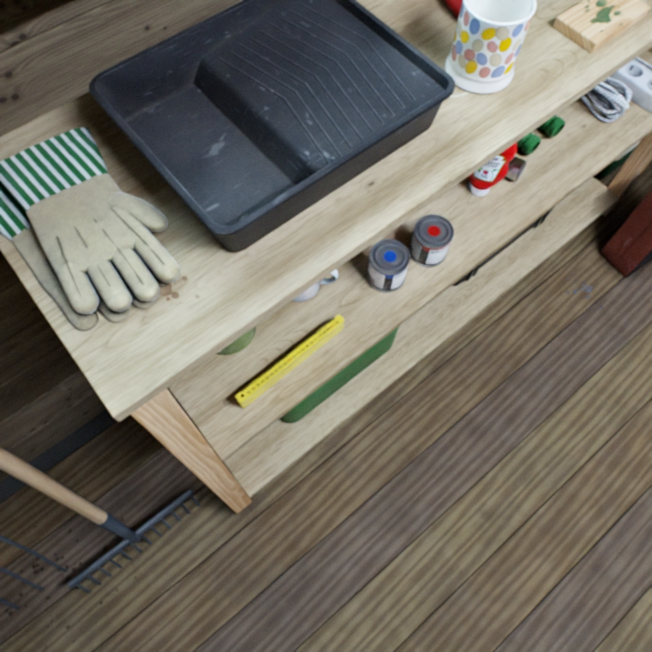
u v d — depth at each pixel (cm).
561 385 151.2
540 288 163.9
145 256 59.7
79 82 76.1
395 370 142.1
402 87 66.7
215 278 61.1
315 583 130.0
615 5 78.4
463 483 140.0
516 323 159.0
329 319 103.6
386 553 132.9
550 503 138.1
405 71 67.5
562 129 123.9
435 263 107.5
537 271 166.2
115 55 76.7
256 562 131.9
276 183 66.3
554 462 142.3
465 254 109.8
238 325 58.7
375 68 68.1
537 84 74.0
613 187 165.8
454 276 107.7
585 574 131.3
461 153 68.9
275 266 61.8
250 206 64.9
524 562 132.4
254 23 72.7
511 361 154.0
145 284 58.3
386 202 65.6
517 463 142.1
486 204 115.0
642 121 125.1
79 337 58.0
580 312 160.6
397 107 65.8
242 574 130.8
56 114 71.1
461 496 140.0
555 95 73.2
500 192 116.4
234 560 132.0
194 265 61.8
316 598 128.7
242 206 64.9
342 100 67.0
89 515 108.5
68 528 134.7
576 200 165.3
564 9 80.4
